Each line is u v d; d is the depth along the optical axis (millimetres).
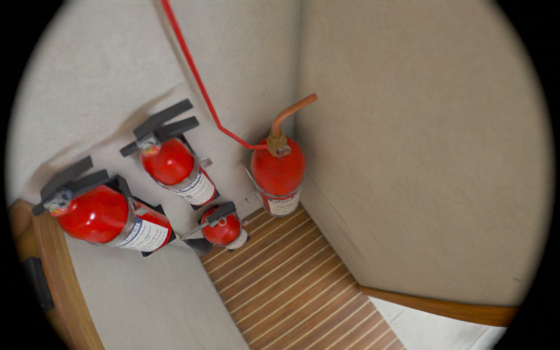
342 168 630
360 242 820
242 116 574
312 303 1138
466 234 353
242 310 1132
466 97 246
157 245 580
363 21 313
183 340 615
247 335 1088
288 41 463
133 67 325
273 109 627
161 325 567
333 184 748
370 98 391
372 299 1137
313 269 1199
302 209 1318
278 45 457
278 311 1128
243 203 1102
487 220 302
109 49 284
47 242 373
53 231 404
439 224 402
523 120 199
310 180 937
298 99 634
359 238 807
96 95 322
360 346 1056
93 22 246
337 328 1091
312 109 596
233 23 364
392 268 692
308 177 939
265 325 1104
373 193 557
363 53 348
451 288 463
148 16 282
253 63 459
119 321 437
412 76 296
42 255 350
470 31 202
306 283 1175
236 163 748
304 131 719
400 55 294
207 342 735
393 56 304
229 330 985
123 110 371
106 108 349
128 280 556
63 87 281
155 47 322
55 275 350
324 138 626
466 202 323
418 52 269
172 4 288
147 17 282
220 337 854
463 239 364
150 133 364
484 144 255
